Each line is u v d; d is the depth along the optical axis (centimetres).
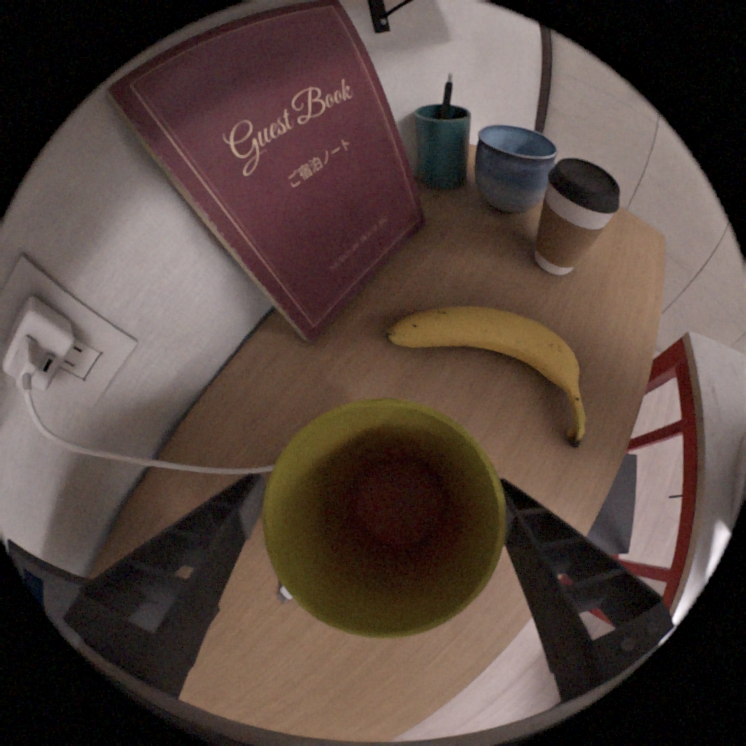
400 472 20.7
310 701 14.9
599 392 20.5
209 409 26.2
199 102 10.7
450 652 15.5
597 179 15.9
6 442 10.9
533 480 19.3
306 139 16.6
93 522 21.8
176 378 24.7
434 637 16.2
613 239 25.8
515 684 59.7
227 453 24.2
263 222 17.9
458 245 28.3
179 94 9.5
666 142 31.7
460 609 7.1
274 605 18.8
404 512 19.6
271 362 26.8
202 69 9.2
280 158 16.2
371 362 25.0
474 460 9.5
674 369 25.4
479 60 27.5
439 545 14.4
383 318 26.4
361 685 15.3
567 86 43.1
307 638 17.4
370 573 12.6
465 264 27.3
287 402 25.0
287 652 17.1
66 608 7.5
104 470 21.4
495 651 14.9
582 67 32.5
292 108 14.6
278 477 9.8
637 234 25.5
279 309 23.2
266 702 15.0
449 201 31.2
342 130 17.9
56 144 6.0
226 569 6.7
